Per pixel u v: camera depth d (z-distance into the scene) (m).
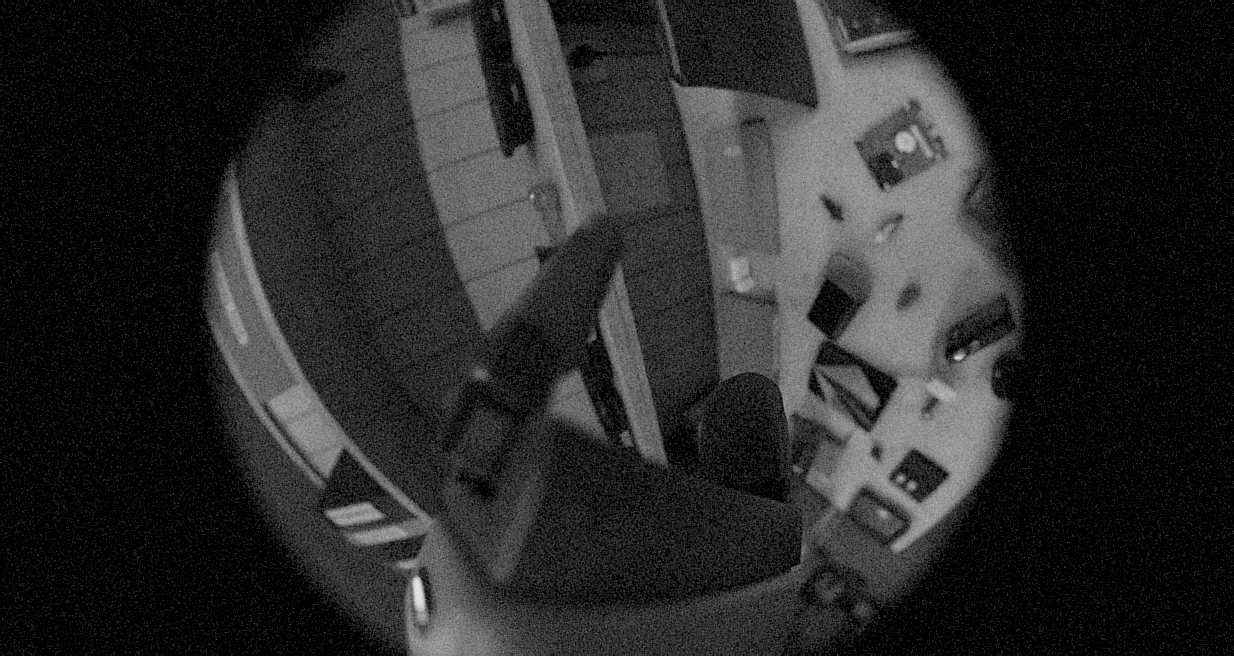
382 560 0.662
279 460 0.437
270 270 0.145
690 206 0.535
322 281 0.247
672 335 0.610
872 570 0.741
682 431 0.718
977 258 0.111
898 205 0.189
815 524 0.389
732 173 0.409
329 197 0.266
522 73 0.221
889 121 0.149
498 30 0.191
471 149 0.351
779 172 0.333
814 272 0.347
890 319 0.243
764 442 0.086
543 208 0.276
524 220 0.421
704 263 0.590
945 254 0.150
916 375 0.213
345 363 0.259
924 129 0.116
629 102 0.421
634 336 0.307
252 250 0.117
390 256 0.345
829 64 0.174
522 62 0.206
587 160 0.232
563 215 0.284
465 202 0.374
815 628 0.842
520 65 0.216
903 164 0.158
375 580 0.535
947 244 0.144
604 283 0.054
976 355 0.125
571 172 0.230
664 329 0.596
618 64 0.387
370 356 0.329
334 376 0.227
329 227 0.281
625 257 0.511
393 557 0.290
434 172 0.339
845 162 0.231
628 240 0.503
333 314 0.260
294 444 0.301
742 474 0.085
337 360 0.243
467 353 0.442
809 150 0.270
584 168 0.233
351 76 0.209
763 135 0.316
